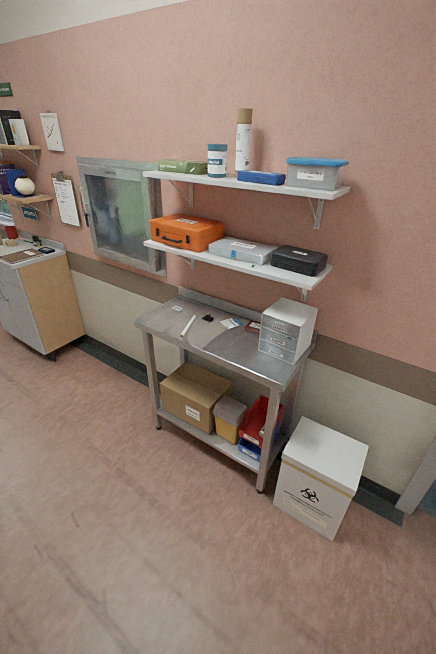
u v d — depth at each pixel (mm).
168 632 1238
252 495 1726
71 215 2166
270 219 1389
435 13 854
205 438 1803
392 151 1042
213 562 1449
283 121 1188
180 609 1301
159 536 1538
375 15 922
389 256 1185
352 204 1179
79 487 1738
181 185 1574
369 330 1354
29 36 1708
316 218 1271
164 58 1339
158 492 1727
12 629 1230
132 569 1417
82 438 2015
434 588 1379
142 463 1875
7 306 2558
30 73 1826
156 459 1901
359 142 1083
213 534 1552
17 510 1622
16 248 2443
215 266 1677
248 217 1444
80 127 1789
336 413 1645
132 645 1203
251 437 1620
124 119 1594
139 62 1412
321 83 1070
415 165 1024
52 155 2036
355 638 1234
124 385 2443
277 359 1387
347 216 1207
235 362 1361
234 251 1316
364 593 1360
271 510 1658
